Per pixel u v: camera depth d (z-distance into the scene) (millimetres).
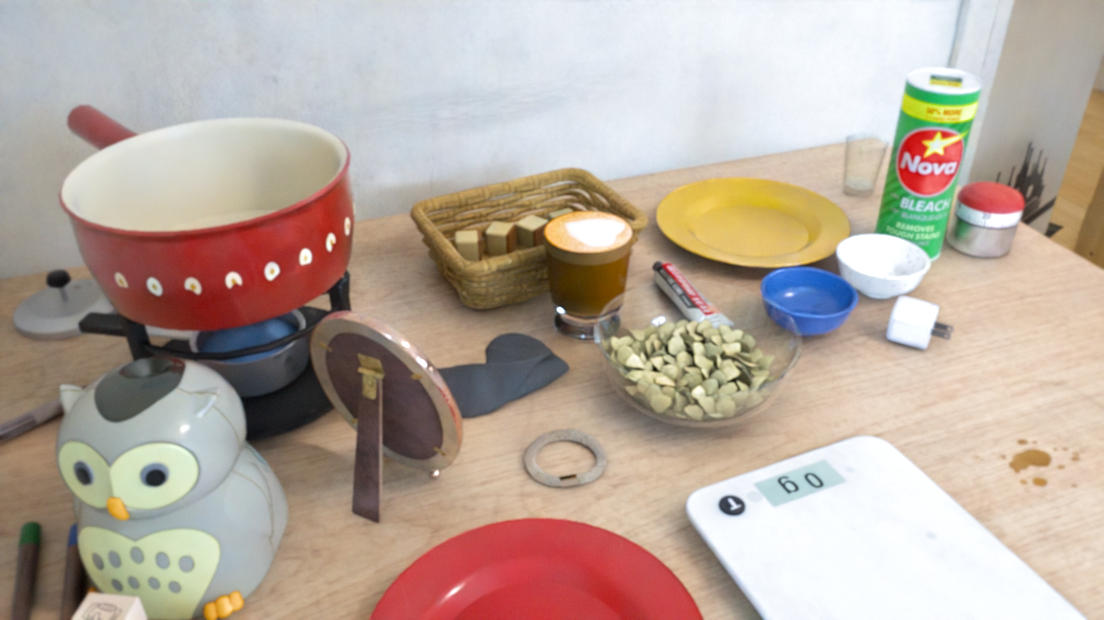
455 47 952
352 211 673
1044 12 1615
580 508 627
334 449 681
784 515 595
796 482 620
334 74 925
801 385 740
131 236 571
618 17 996
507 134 1024
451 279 856
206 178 745
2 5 797
